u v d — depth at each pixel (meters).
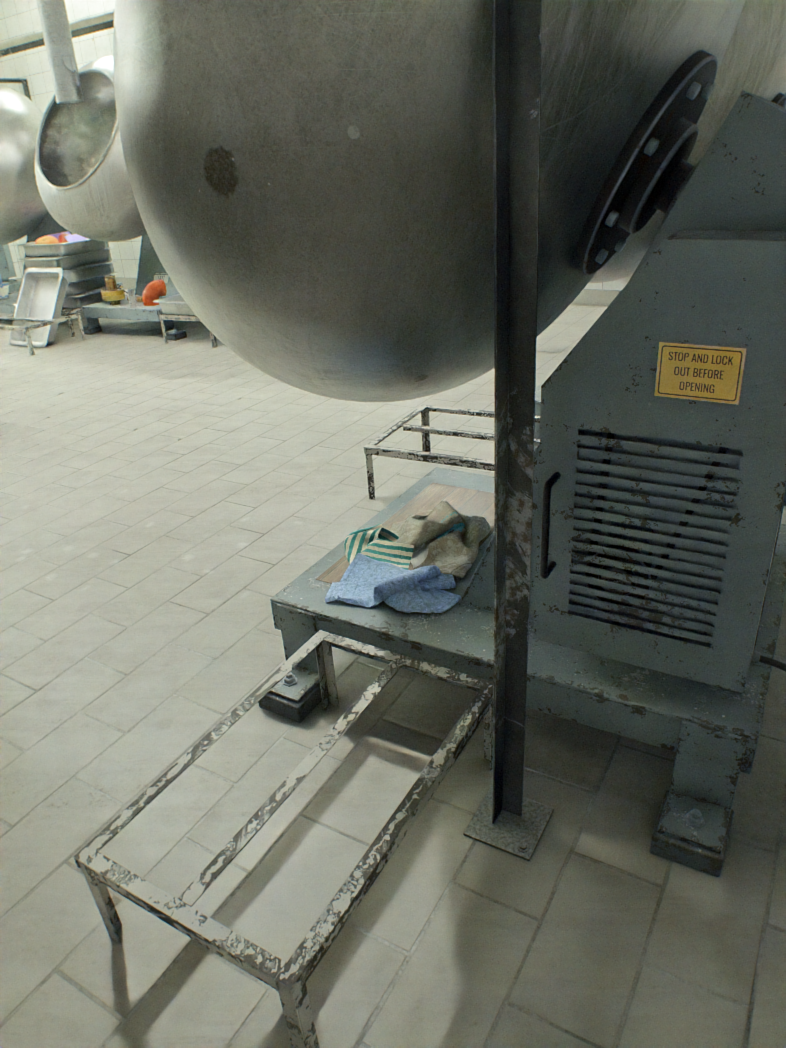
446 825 1.267
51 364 4.607
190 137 0.881
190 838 1.274
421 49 0.772
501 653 1.112
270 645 1.775
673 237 0.931
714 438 0.996
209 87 0.829
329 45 0.769
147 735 1.516
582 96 0.874
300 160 0.850
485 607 1.477
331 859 1.219
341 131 0.823
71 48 4.309
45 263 5.218
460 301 1.057
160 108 0.886
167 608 1.952
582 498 1.137
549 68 0.823
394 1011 0.987
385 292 1.000
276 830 1.280
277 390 3.720
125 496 2.640
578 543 1.174
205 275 1.050
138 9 0.853
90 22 5.014
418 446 2.894
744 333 0.921
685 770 1.200
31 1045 0.964
